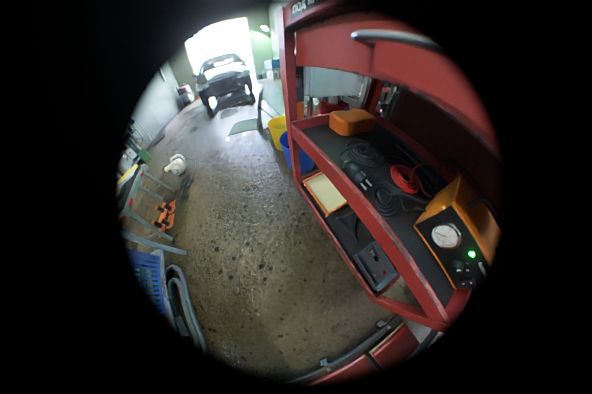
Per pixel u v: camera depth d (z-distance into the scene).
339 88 0.565
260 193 0.839
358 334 0.372
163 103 1.903
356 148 0.344
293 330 0.394
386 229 0.181
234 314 0.406
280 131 0.880
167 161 1.093
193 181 0.890
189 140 1.345
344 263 0.602
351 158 0.322
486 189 0.176
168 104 2.180
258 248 0.634
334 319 0.431
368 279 0.398
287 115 0.333
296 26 0.118
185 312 0.315
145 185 0.846
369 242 0.507
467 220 0.104
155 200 0.743
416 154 0.358
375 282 0.403
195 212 0.723
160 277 0.282
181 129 1.684
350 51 0.099
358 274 0.401
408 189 0.268
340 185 0.258
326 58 0.135
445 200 0.161
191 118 2.006
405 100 0.332
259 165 0.993
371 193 0.264
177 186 0.852
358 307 0.461
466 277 0.096
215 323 0.350
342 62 0.120
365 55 0.089
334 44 0.107
